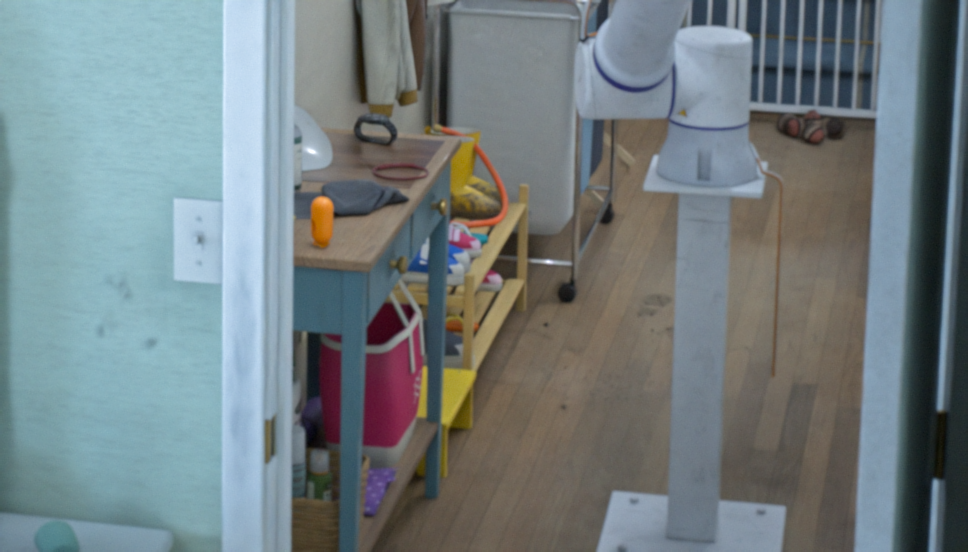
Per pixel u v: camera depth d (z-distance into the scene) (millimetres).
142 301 3845
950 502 3603
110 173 3820
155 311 3843
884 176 2676
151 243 3825
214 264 3803
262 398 3814
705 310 5759
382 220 5388
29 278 3881
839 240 7982
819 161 8794
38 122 3832
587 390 6781
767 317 7319
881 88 2660
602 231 8056
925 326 3153
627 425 6554
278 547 3908
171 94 3776
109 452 3902
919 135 2742
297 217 5396
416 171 5719
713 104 5643
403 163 5758
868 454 2733
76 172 3832
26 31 3810
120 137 3806
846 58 9291
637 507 6035
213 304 3820
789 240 7979
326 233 5198
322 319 5209
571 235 8016
